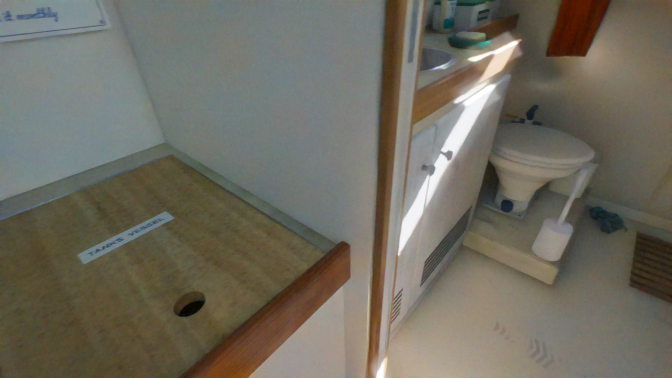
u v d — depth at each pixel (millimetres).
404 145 339
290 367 428
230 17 361
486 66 792
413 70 298
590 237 1453
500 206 1472
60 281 385
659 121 1325
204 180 567
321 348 482
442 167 798
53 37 515
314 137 357
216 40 399
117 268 400
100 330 329
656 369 974
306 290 357
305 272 365
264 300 354
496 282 1261
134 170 604
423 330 1103
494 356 1022
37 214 498
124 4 531
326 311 450
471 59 838
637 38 1260
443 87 641
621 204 1543
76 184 569
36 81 518
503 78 945
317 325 444
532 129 1373
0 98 494
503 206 1426
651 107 1322
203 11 390
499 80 929
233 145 497
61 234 457
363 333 488
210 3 374
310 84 323
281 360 403
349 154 331
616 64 1334
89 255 419
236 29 363
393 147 296
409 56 282
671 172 1369
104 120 607
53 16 502
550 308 1159
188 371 277
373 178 324
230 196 523
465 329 1101
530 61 1530
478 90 853
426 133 650
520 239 1318
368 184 332
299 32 302
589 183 1594
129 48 597
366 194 341
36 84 519
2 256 423
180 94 543
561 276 1276
